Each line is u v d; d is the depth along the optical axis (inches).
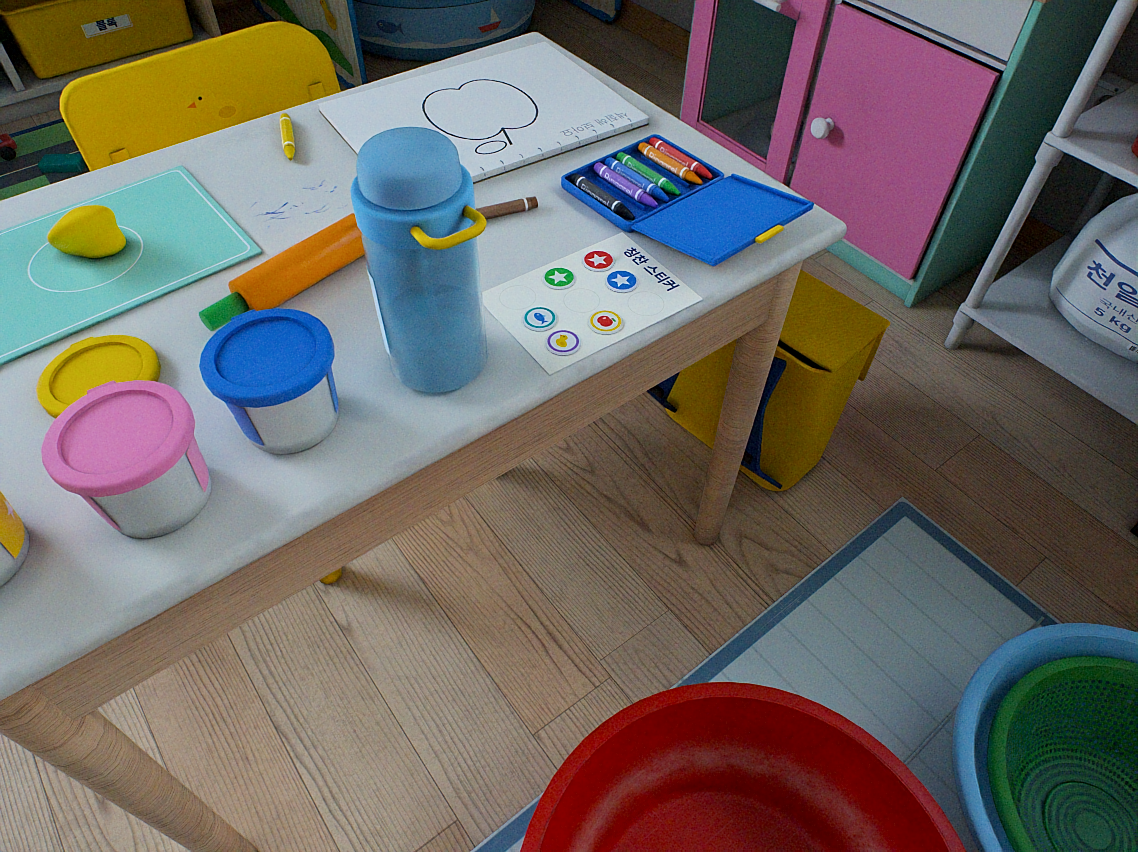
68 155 61.91
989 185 48.46
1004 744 30.07
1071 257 45.75
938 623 38.24
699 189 26.77
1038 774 33.56
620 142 29.36
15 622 16.60
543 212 26.42
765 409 39.46
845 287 54.64
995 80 41.53
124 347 21.63
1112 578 40.14
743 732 31.09
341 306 23.21
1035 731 33.20
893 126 47.42
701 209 25.65
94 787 21.21
